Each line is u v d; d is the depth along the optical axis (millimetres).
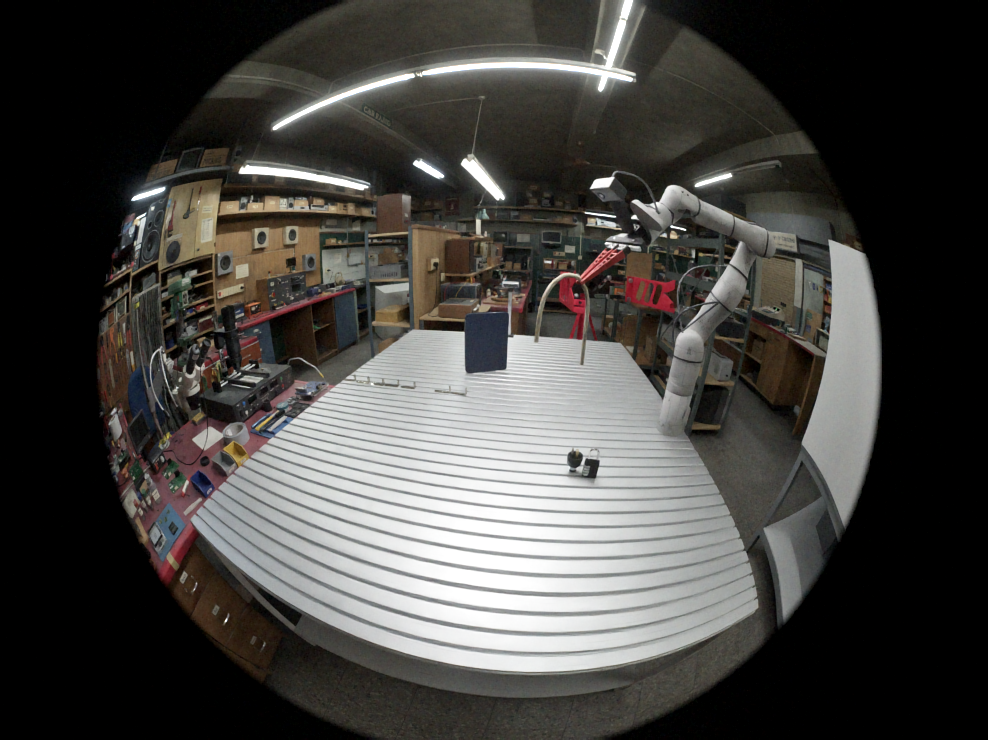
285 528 511
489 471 764
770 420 2411
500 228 7082
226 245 2334
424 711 479
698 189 4447
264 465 688
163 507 387
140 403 891
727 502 1526
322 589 394
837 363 585
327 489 653
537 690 531
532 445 872
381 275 2353
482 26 992
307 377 3356
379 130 2613
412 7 583
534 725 393
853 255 271
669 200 614
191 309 1800
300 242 3661
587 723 330
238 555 386
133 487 296
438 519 607
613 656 283
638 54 1004
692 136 2253
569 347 1724
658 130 2468
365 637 320
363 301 5126
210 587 374
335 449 806
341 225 4539
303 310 3441
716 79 749
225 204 1939
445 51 1373
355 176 4616
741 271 659
